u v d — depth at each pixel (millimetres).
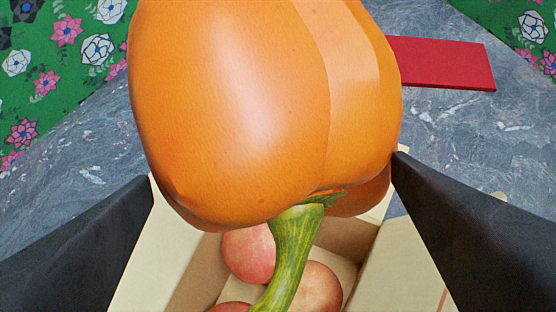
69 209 583
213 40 85
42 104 610
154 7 93
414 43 664
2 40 481
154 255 377
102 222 81
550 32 563
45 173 615
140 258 376
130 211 98
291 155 84
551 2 523
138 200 104
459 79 625
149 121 88
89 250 73
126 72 693
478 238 59
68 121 658
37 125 627
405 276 298
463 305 65
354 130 91
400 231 339
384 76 94
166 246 380
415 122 606
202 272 422
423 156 580
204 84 84
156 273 369
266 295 110
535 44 607
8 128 582
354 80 91
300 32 91
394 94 97
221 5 87
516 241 51
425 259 288
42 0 491
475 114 605
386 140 97
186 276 383
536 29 585
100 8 576
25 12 482
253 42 86
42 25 518
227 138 82
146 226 389
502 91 621
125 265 90
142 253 378
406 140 594
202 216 89
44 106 615
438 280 261
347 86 91
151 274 369
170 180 88
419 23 697
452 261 70
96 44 617
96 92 680
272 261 398
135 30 98
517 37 632
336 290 441
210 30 85
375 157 97
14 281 52
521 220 57
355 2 100
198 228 115
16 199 598
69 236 70
